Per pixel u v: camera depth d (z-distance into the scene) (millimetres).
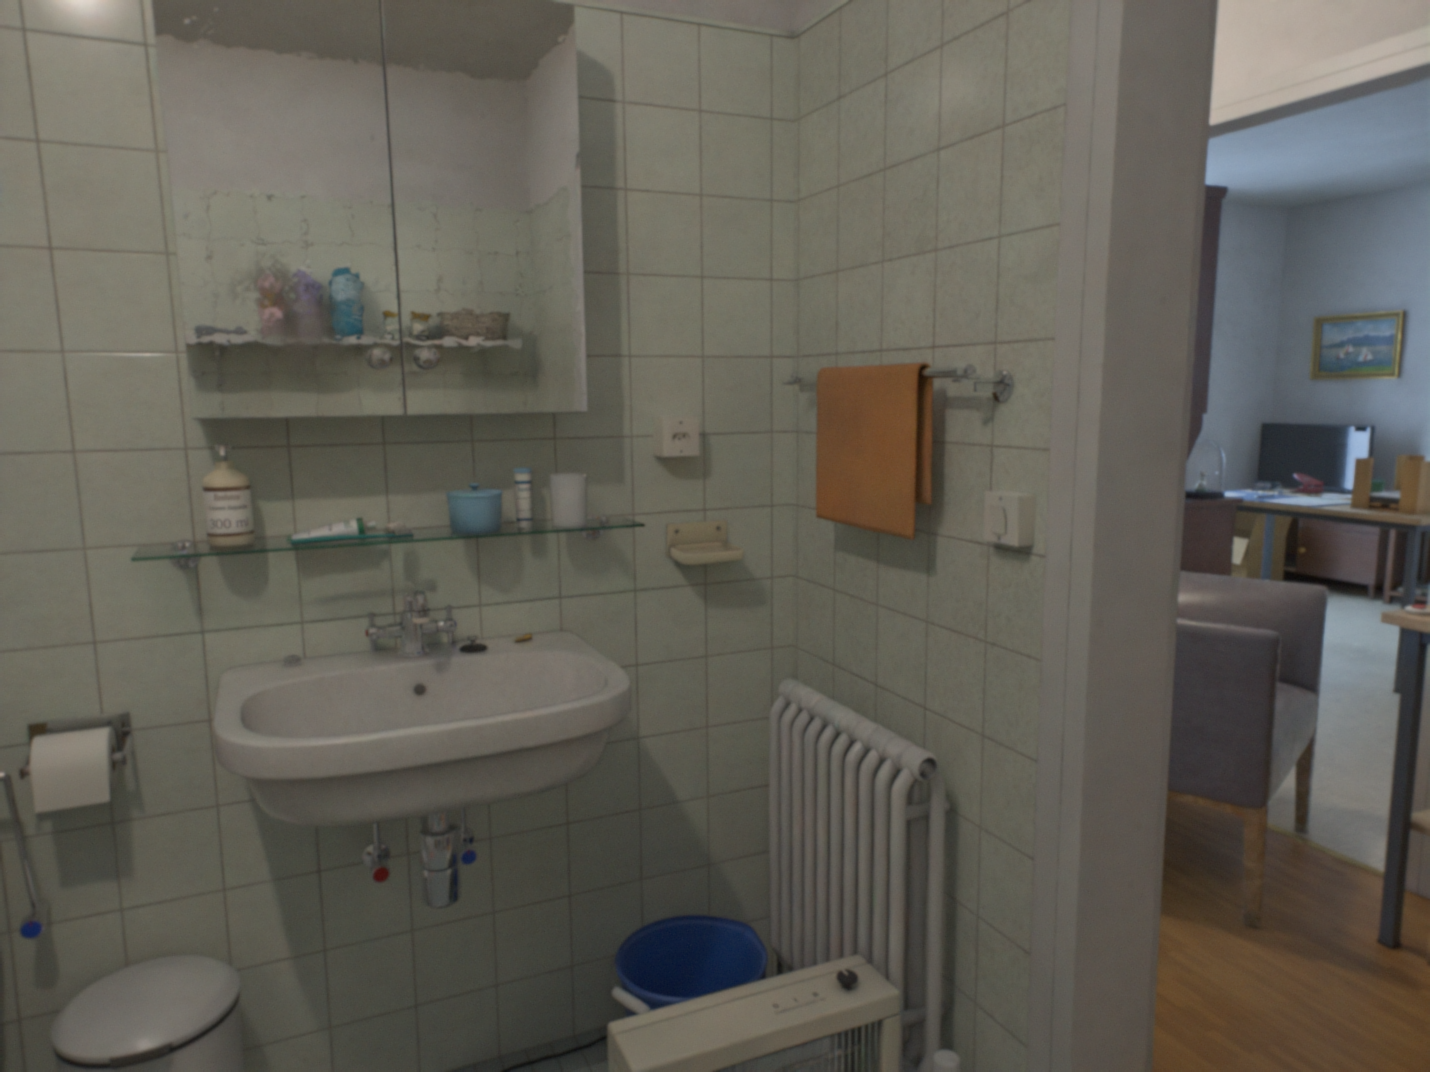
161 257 1567
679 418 1897
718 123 1905
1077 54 1285
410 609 1718
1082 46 1277
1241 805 2401
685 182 1894
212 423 1626
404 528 1669
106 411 1565
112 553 1594
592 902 2018
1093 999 1431
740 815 2133
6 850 1592
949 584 1619
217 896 1727
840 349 1870
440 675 1705
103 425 1566
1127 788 1403
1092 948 1417
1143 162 1263
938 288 1592
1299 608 2826
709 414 1978
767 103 1940
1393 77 2543
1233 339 6699
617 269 1863
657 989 1963
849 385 1708
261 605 1692
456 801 1418
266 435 1660
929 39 1570
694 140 1890
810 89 1903
